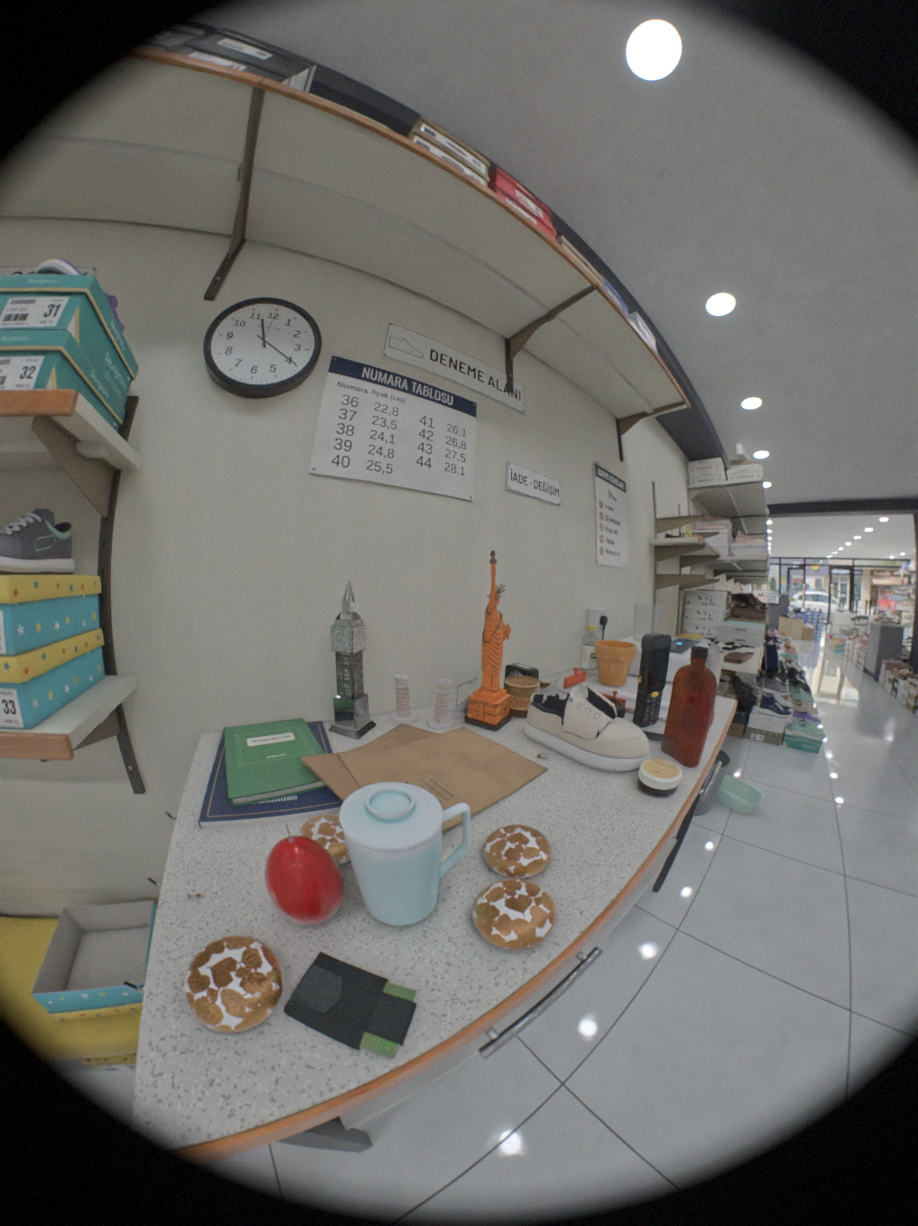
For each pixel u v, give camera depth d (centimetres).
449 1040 7.6
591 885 21.7
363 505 63.4
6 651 10.8
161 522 38.9
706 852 78.6
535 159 37.9
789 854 59.0
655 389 98.5
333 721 59.6
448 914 19.2
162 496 38.5
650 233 55.2
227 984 6.9
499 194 36.2
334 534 60.1
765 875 55.7
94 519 30.2
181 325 33.6
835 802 70.8
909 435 73.1
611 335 74.8
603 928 43.1
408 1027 8.1
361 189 30.2
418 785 39.8
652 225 51.8
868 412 82.5
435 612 75.2
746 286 59.8
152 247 22.9
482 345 80.1
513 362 88.0
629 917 60.1
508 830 28.8
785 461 186.8
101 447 22.6
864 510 189.8
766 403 126.6
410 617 71.3
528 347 88.1
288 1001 8.0
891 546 306.4
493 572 60.7
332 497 59.2
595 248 68.6
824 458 154.4
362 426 61.0
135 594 36.4
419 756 48.2
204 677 44.8
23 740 10.7
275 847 16.8
